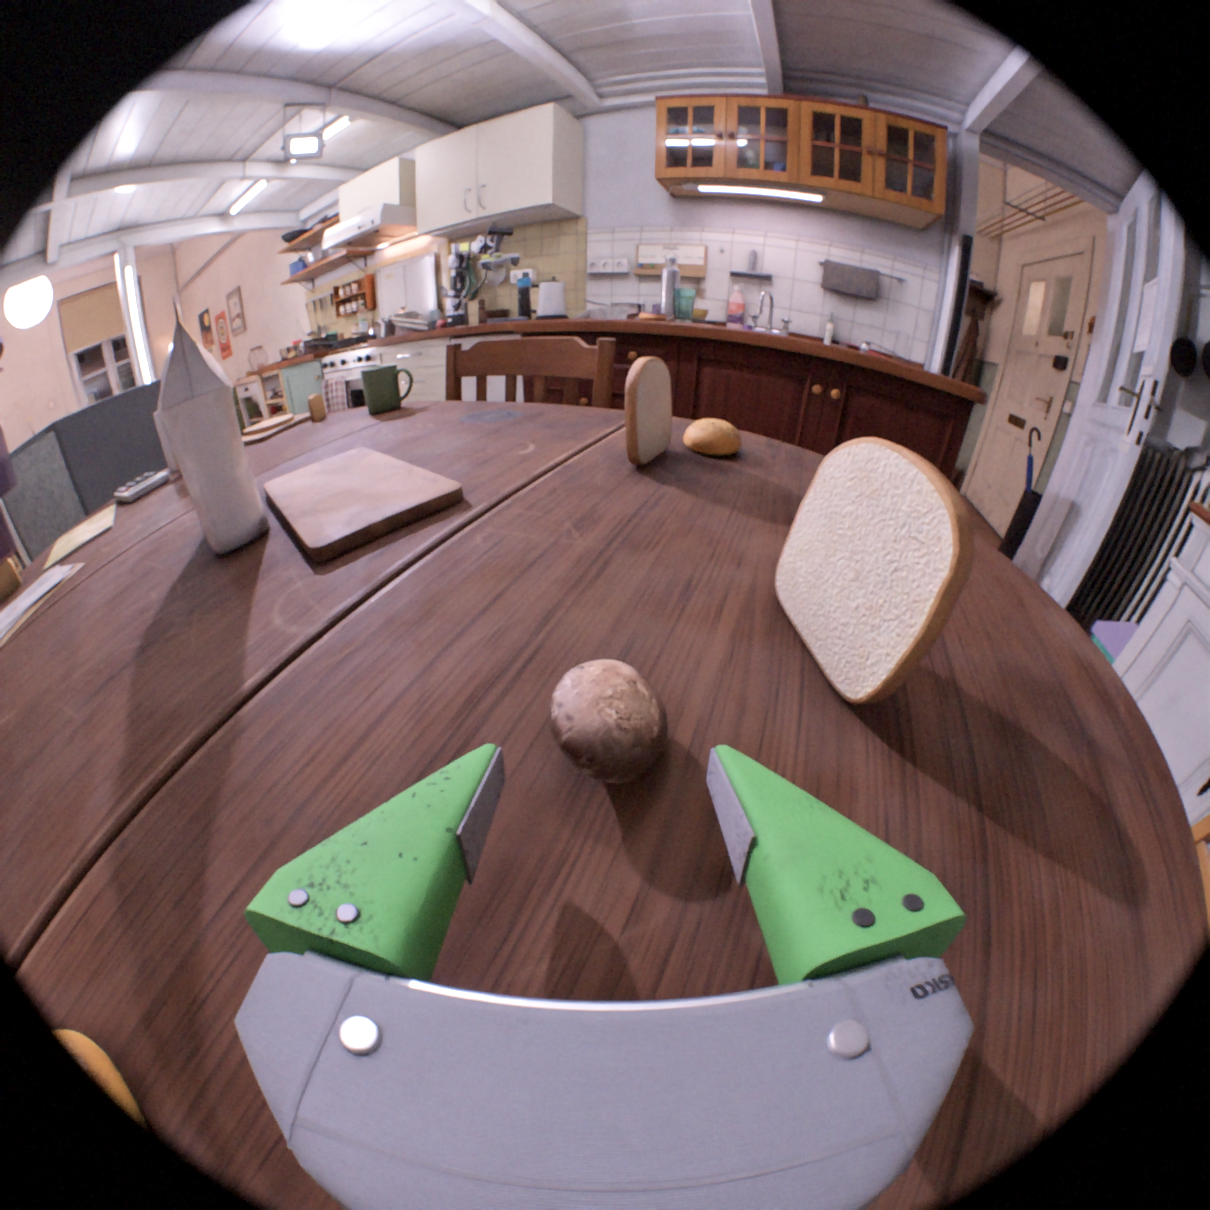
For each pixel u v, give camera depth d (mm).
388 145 1350
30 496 523
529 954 98
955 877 103
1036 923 77
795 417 1312
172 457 568
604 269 1709
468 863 83
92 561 291
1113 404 741
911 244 1114
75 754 112
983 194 1517
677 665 199
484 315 1925
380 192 1503
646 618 227
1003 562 302
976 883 99
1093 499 877
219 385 221
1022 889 90
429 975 56
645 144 1263
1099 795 109
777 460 475
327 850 67
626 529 310
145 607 223
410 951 52
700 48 686
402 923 55
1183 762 332
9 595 228
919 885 55
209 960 71
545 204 1389
